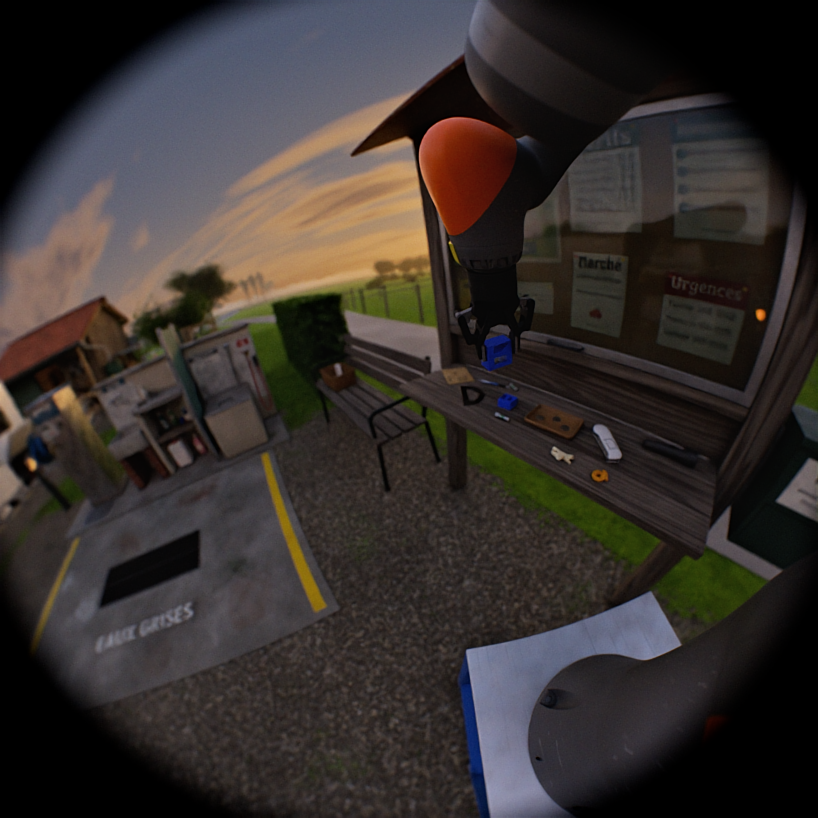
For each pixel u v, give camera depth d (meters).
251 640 0.908
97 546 1.301
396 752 0.503
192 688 0.636
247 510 1.737
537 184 0.237
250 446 2.449
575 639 0.290
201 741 0.440
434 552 1.344
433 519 1.549
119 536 1.431
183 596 1.075
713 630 0.096
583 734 0.122
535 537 1.299
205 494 1.912
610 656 0.229
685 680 0.086
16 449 1.863
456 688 0.710
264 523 1.623
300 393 3.551
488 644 0.857
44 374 4.677
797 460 0.210
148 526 1.560
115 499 1.852
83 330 4.104
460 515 1.543
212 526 1.595
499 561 1.223
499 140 0.193
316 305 2.914
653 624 0.258
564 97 0.084
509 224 0.265
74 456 1.517
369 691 0.729
